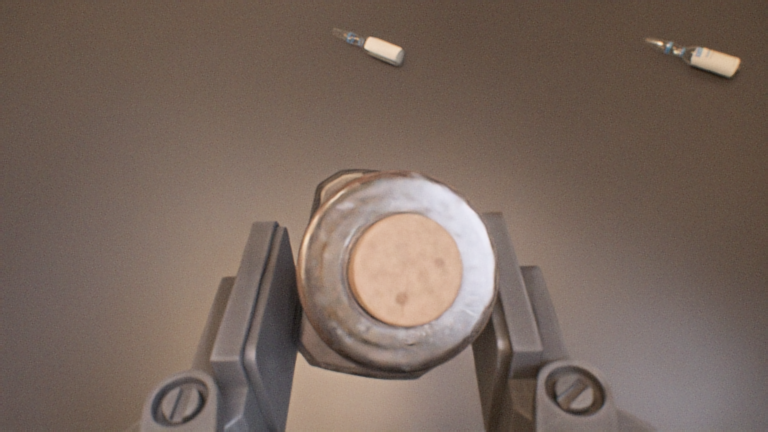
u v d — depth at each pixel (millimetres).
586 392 81
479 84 333
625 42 327
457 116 327
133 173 349
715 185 290
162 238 330
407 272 76
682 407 256
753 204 283
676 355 264
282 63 361
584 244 290
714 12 325
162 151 352
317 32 365
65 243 340
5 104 388
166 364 303
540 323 99
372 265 75
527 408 85
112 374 305
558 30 337
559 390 82
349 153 330
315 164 331
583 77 323
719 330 265
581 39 333
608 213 293
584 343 273
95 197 348
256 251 108
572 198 299
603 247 288
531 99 324
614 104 315
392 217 77
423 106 333
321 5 373
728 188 288
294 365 120
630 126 308
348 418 278
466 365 278
